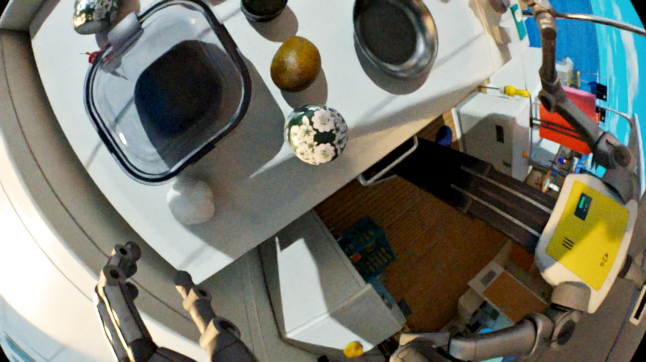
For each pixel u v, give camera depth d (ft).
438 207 6.918
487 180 2.311
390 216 6.162
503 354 0.777
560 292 0.803
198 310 0.400
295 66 0.848
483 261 11.418
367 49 1.141
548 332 0.672
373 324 2.511
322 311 2.132
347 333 2.376
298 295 2.445
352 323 2.300
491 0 1.194
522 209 1.788
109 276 0.251
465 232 8.503
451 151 2.974
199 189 0.989
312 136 0.956
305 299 2.356
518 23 1.503
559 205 1.061
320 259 2.758
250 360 0.295
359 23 1.068
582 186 0.896
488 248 10.892
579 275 0.702
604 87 4.262
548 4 0.686
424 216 6.781
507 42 1.460
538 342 0.682
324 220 5.395
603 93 4.553
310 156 0.998
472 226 8.610
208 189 1.046
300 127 0.939
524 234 1.674
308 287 2.481
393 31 1.147
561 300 0.753
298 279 2.651
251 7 0.750
